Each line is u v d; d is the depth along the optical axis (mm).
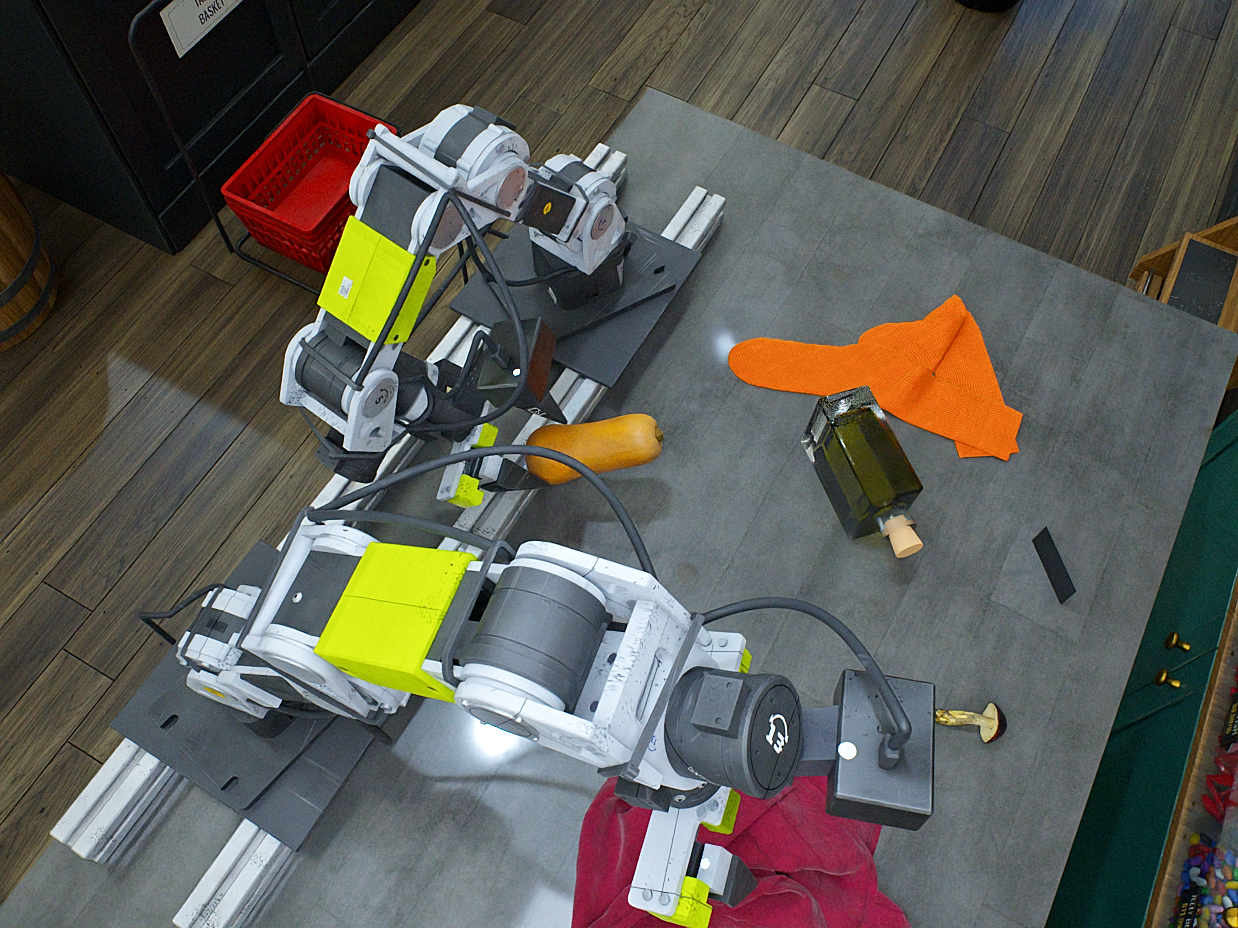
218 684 740
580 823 885
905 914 855
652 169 1247
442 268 2312
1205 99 2606
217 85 2219
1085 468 1059
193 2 1888
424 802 892
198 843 873
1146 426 1084
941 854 878
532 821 885
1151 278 2136
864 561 1006
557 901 855
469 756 911
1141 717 1448
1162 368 1119
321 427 2112
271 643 529
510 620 451
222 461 2071
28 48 1853
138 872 861
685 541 1013
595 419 1078
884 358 1113
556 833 881
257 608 556
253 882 822
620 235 1035
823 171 1249
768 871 841
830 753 489
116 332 2216
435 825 883
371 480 900
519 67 2624
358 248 764
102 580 1946
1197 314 1945
